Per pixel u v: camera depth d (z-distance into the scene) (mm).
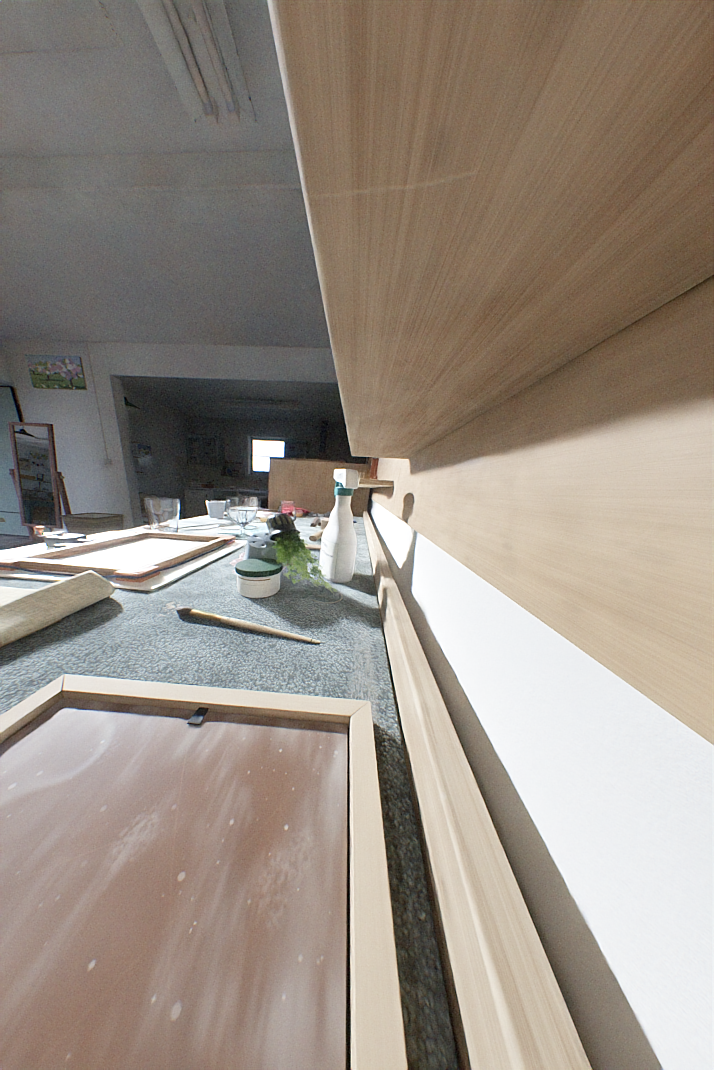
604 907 85
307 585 446
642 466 74
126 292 1690
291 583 450
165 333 2144
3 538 2995
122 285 1629
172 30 664
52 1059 70
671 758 73
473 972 79
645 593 70
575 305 75
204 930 92
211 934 91
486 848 98
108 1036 74
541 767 116
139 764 144
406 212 53
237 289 1603
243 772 143
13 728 157
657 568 68
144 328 2090
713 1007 60
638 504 74
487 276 67
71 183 997
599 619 81
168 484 4573
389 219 54
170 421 4427
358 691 219
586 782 96
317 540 822
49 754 146
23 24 687
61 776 136
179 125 873
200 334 2126
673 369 70
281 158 924
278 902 99
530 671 130
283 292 1604
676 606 63
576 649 107
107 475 2757
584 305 75
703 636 57
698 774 68
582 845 94
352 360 115
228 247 1318
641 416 76
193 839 115
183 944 89
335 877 107
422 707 161
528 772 123
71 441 2671
